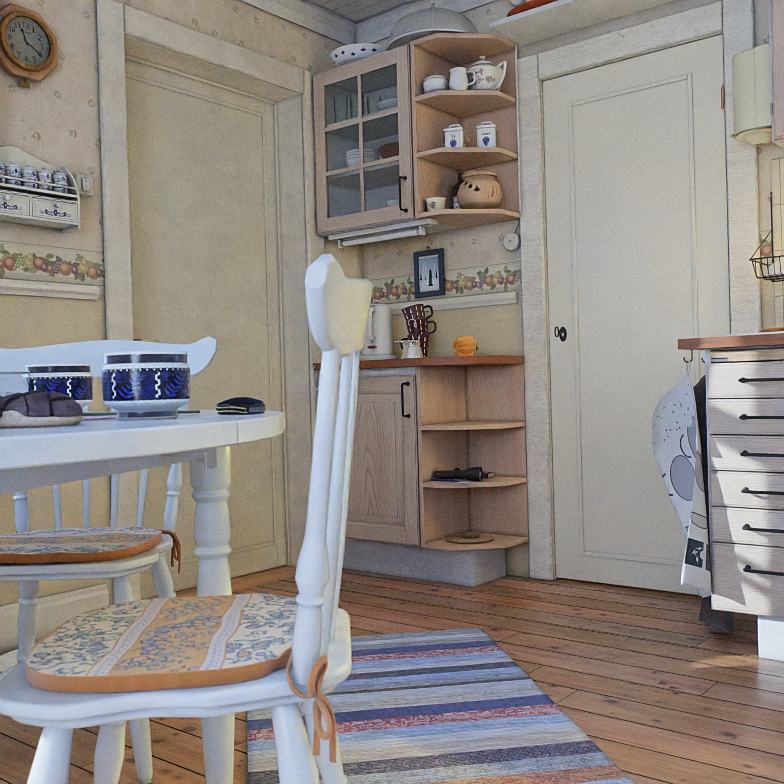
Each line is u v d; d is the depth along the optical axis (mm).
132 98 3392
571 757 1874
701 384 2773
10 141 2844
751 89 2832
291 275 3926
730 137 3078
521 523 3620
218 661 1070
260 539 3857
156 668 1051
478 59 3709
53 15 2968
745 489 2473
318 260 936
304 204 3873
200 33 3420
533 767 1830
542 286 3547
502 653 2606
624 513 3377
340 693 2304
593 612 3060
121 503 3113
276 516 3928
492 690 2295
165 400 1297
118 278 3119
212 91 3690
